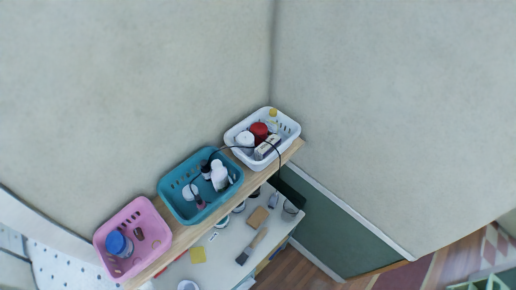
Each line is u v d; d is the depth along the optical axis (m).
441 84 0.359
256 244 0.945
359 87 0.549
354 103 0.594
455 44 0.283
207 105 0.639
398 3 0.328
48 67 0.233
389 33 0.391
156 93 0.474
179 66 0.480
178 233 0.609
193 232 0.615
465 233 0.460
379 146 0.608
